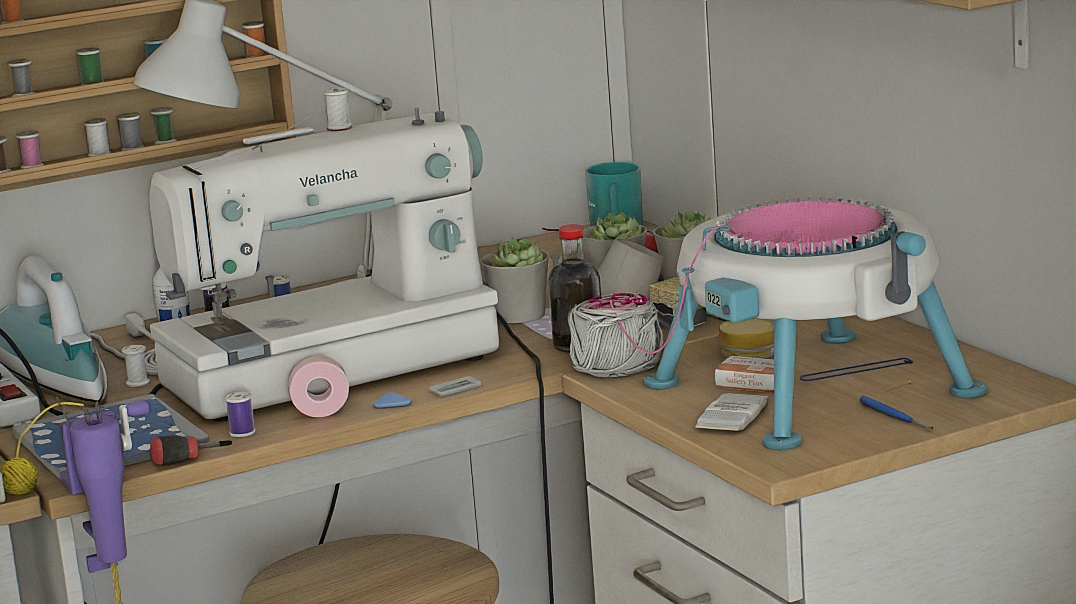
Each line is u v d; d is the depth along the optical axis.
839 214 2.665
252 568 3.309
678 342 2.678
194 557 3.260
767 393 2.649
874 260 2.484
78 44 2.998
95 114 3.031
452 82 3.278
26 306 2.959
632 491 2.709
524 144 3.363
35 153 2.969
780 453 2.464
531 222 3.399
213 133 3.099
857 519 2.451
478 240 3.363
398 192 2.761
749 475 2.416
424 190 2.778
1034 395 2.576
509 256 2.956
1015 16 2.580
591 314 2.733
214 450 2.605
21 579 2.764
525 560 3.531
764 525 2.449
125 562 3.211
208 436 2.620
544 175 3.391
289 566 3.002
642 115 3.401
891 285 2.456
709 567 2.578
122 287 3.116
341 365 2.742
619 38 3.393
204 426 2.685
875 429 2.511
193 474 2.570
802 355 2.769
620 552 2.771
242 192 2.671
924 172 2.806
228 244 2.677
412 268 2.800
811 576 2.438
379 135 2.759
